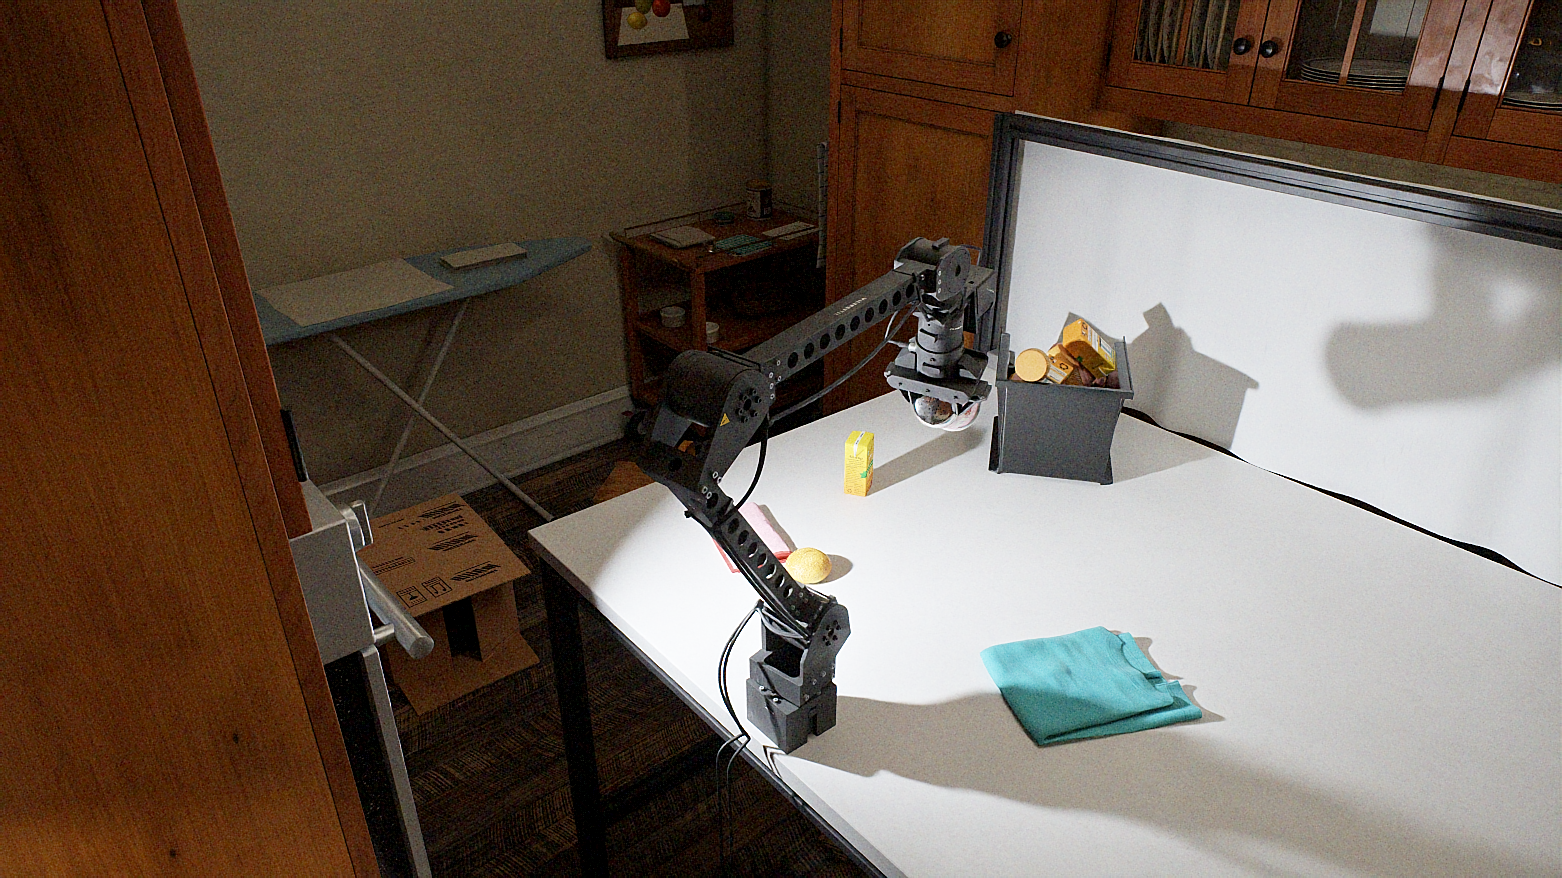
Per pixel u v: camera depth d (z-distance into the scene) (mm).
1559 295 1500
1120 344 1969
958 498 1835
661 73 3523
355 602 794
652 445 1021
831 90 2722
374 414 3287
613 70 3400
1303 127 2127
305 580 760
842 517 1780
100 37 544
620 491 2900
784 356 1057
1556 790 1237
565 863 2222
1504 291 1549
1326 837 1176
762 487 1871
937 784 1248
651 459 1017
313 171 2903
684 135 3676
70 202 562
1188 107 2298
